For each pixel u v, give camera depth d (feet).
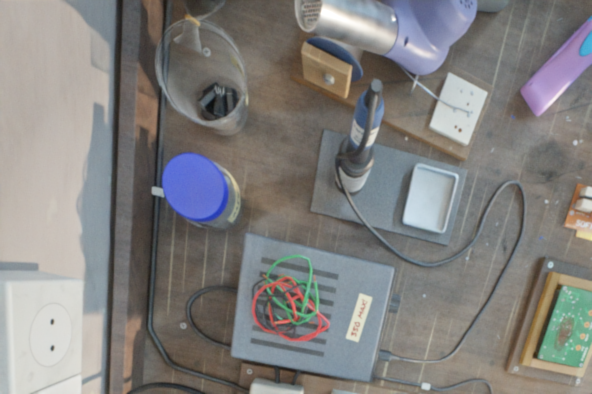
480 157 1.649
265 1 1.424
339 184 1.549
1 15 0.880
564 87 1.502
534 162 1.676
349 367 1.511
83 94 1.189
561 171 1.698
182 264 1.657
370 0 1.129
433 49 1.327
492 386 1.969
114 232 1.494
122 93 1.310
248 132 1.539
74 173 1.211
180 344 1.755
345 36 1.127
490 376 1.951
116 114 1.374
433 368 1.909
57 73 1.072
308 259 1.368
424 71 1.393
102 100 1.284
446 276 1.783
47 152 1.086
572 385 1.971
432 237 1.713
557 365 1.888
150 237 1.601
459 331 1.866
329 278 1.405
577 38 1.411
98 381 1.571
